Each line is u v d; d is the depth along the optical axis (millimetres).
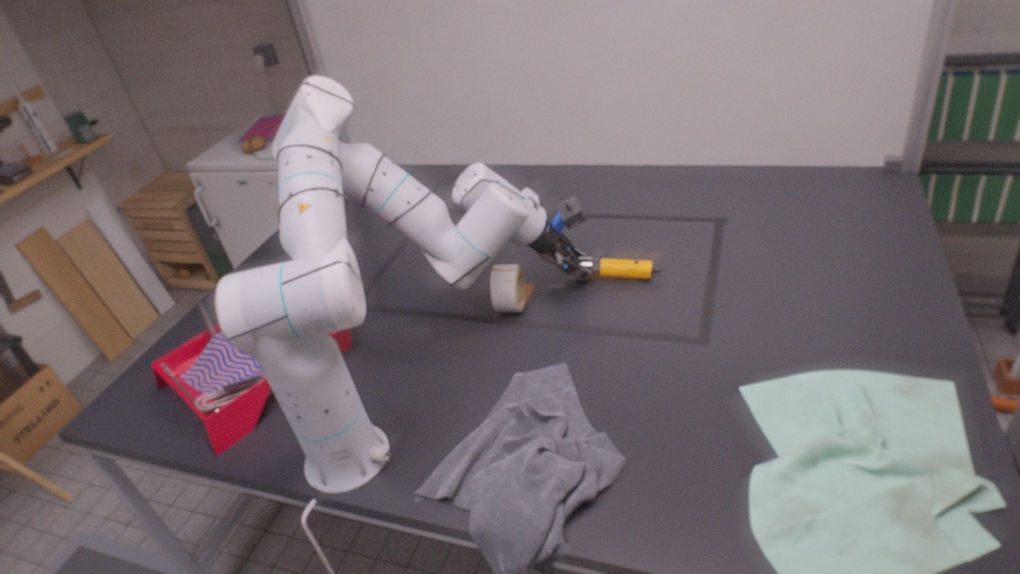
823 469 1005
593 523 1000
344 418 1077
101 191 2983
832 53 1590
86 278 2896
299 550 1975
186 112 3092
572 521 1009
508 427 1164
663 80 1774
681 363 1248
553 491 1007
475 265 1280
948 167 2124
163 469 1325
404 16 1916
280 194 1052
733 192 1730
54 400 2599
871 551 887
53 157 2614
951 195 2066
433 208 1252
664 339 1310
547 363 1311
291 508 2111
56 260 2762
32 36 2691
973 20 1855
